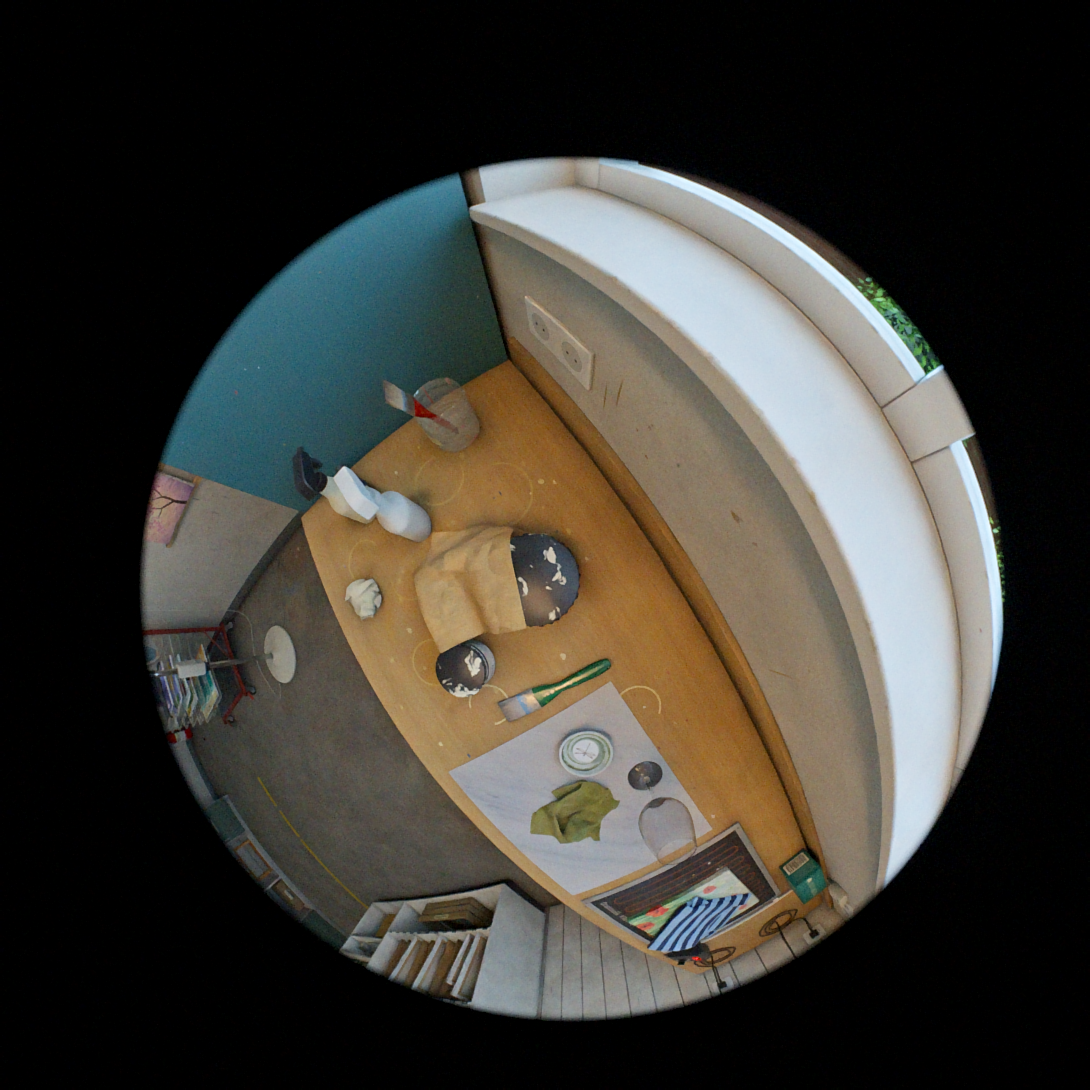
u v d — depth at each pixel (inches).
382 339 13.64
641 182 5.07
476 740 21.48
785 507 8.79
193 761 50.43
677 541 19.20
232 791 54.51
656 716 21.54
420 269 10.18
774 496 9.02
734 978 15.14
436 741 21.46
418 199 5.04
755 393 6.26
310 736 56.08
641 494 19.31
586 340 12.57
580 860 20.99
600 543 21.97
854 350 5.65
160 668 25.89
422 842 55.19
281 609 57.21
